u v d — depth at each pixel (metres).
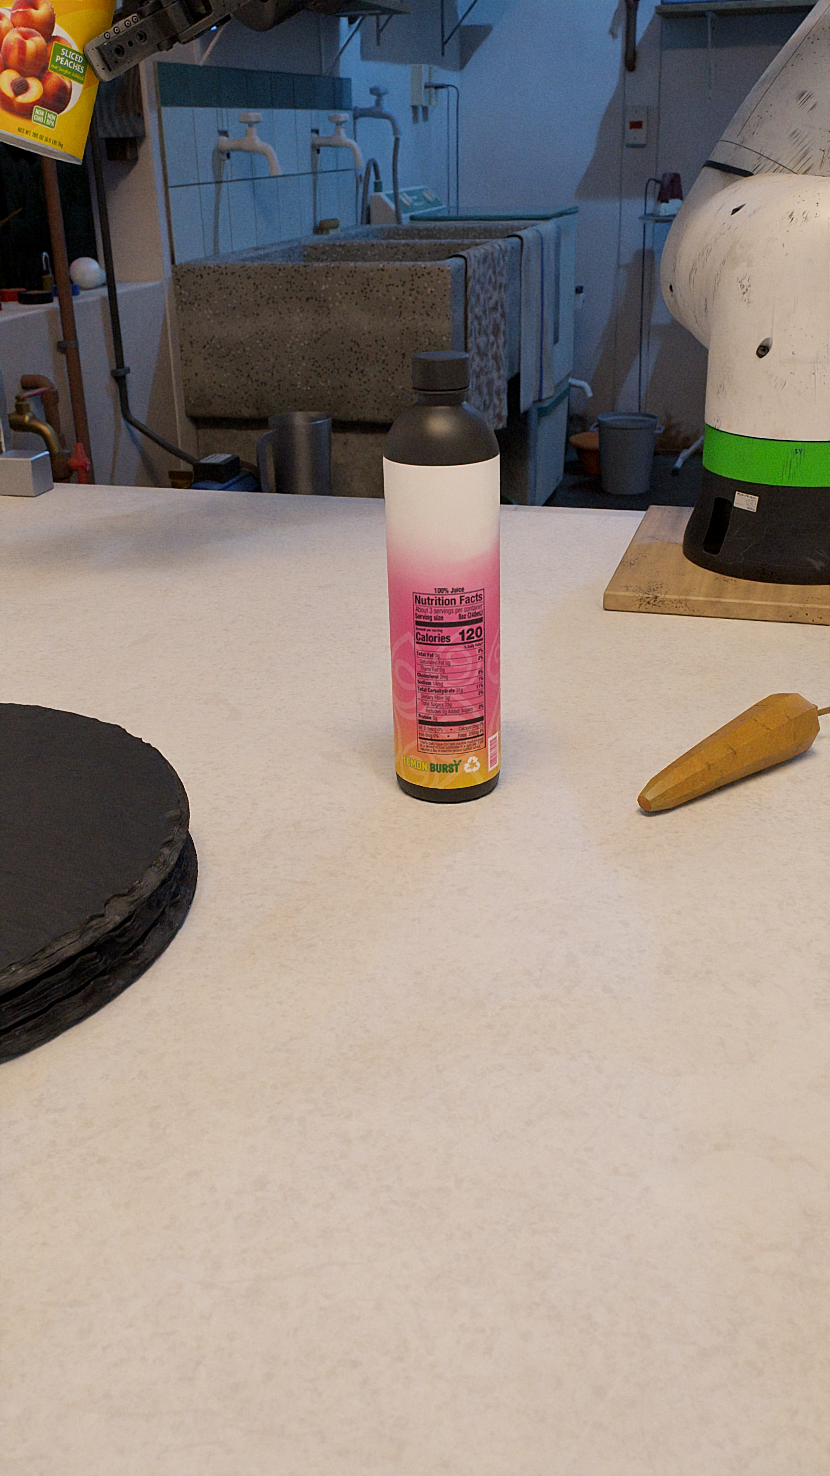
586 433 4.880
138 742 0.641
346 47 3.669
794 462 0.894
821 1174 0.422
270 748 0.727
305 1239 0.403
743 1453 0.334
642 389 5.028
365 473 2.919
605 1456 0.335
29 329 2.333
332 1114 0.454
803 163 0.993
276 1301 0.382
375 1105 0.458
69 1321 0.377
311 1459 0.336
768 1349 0.363
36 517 1.189
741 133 1.015
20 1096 0.467
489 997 0.513
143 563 1.051
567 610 0.923
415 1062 0.478
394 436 0.602
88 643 0.887
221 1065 0.480
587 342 5.015
